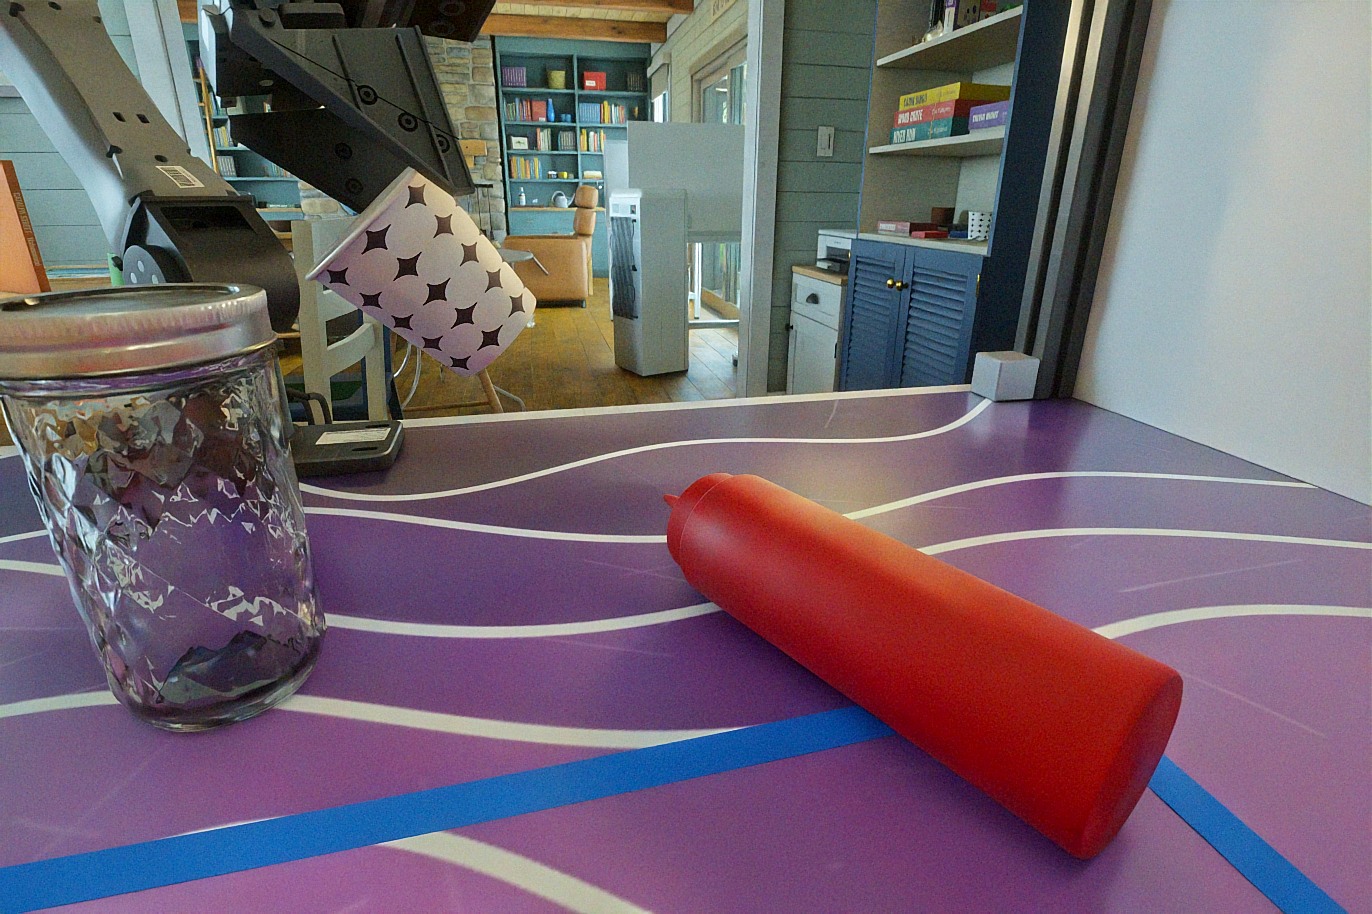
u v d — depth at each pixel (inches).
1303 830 7.29
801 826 7.37
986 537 13.76
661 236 148.19
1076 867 6.90
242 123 12.47
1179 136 19.01
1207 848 7.10
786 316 122.14
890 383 89.74
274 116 12.76
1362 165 14.85
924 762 8.22
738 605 9.84
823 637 8.51
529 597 11.56
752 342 121.62
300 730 8.61
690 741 8.52
